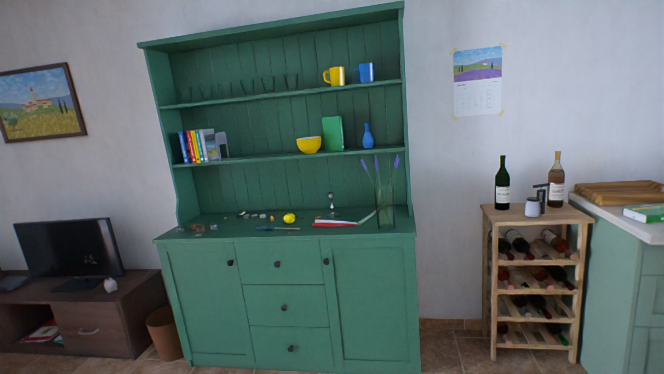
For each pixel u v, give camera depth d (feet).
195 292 6.276
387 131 6.283
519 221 5.357
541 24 5.500
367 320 5.789
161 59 6.448
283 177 6.873
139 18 6.638
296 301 5.910
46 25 7.019
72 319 7.113
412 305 5.538
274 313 6.056
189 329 6.532
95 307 6.910
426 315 7.214
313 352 6.128
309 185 6.819
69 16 6.880
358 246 5.436
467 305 6.991
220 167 7.061
